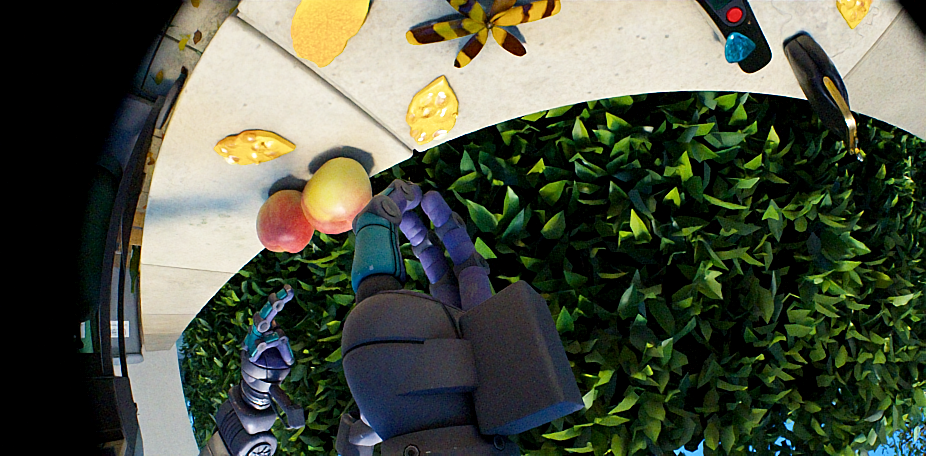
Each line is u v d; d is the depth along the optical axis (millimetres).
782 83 170
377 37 111
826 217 301
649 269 521
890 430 244
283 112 130
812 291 373
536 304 65
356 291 69
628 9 121
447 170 504
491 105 223
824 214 308
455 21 110
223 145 108
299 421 168
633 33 146
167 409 585
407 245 496
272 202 201
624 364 422
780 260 482
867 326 312
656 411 389
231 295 609
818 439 388
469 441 53
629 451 396
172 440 538
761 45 110
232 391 147
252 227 259
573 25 139
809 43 85
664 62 178
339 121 175
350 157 231
